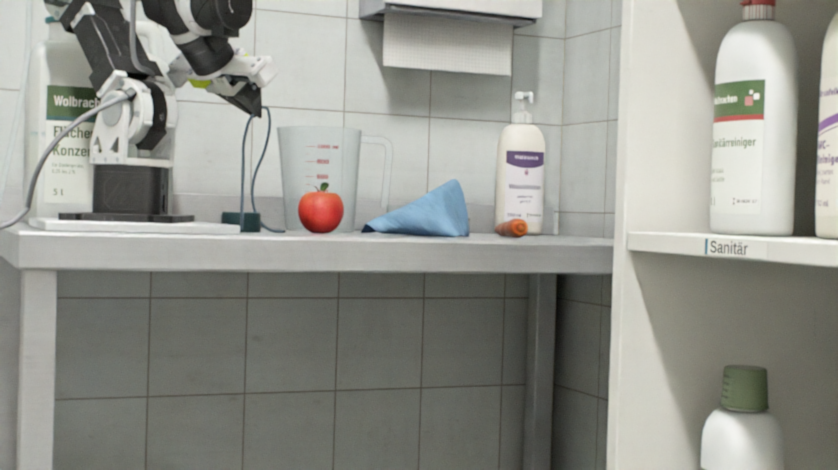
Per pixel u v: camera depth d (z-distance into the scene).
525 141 1.890
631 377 1.258
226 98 1.461
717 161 1.217
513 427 2.041
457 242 1.439
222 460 1.844
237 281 1.844
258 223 1.530
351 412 1.925
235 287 1.843
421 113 1.956
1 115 1.703
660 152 1.264
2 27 1.700
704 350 1.293
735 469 1.181
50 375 1.278
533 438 1.995
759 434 1.181
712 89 1.287
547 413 2.003
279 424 1.878
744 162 1.181
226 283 1.838
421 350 1.969
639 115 1.252
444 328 1.984
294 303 1.881
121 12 1.475
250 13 1.338
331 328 1.907
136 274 1.784
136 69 1.418
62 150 1.538
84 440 1.762
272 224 1.843
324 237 1.393
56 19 1.482
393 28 1.857
